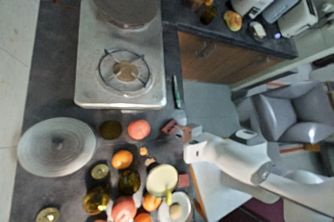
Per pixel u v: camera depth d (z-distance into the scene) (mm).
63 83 463
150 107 486
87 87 406
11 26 369
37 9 481
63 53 482
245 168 266
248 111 1981
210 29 798
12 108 372
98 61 434
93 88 412
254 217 1042
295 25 995
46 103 434
